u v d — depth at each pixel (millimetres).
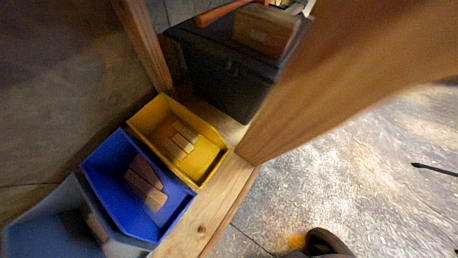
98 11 218
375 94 77
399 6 50
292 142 187
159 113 413
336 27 69
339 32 70
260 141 249
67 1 178
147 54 288
